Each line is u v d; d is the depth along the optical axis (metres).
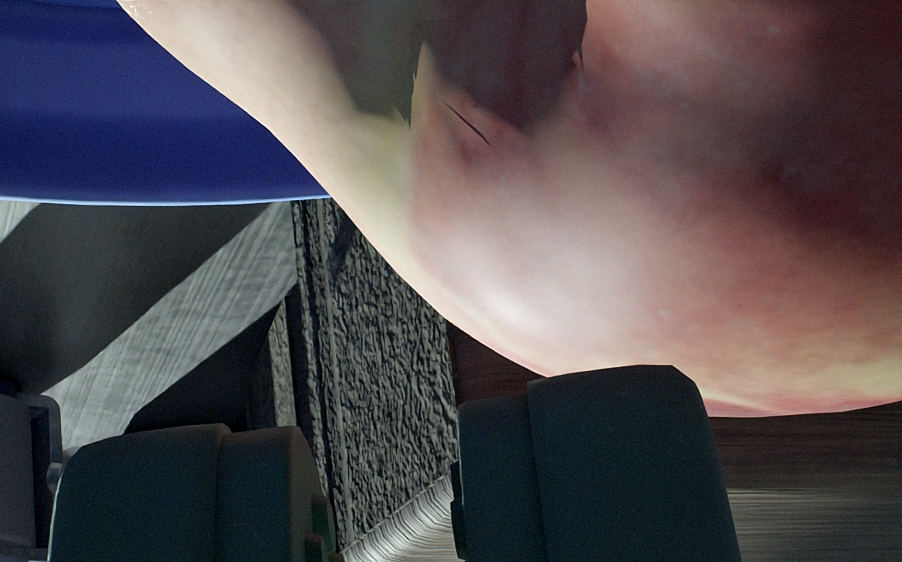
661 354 0.133
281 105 0.141
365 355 0.289
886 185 0.117
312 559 0.093
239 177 0.255
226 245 0.359
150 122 0.256
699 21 0.113
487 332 0.142
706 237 0.122
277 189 0.255
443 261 0.136
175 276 0.370
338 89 0.136
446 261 0.136
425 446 0.268
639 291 0.127
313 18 0.134
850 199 0.118
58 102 0.252
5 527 0.397
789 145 0.116
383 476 0.281
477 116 0.127
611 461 0.089
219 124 0.258
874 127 0.115
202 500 0.091
